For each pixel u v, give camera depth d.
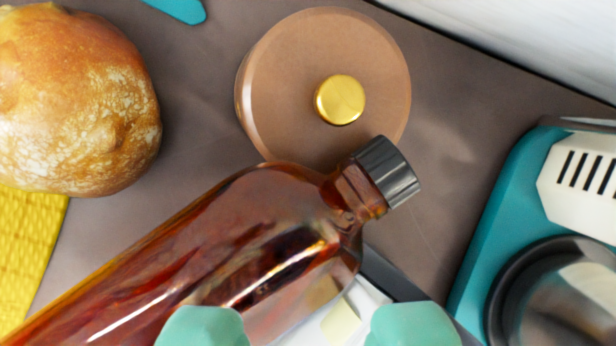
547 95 0.341
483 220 0.340
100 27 0.249
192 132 0.303
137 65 0.255
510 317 0.338
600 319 0.286
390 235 0.340
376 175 0.210
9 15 0.236
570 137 0.327
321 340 0.251
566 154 0.315
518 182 0.332
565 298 0.307
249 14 0.296
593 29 0.239
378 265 0.281
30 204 0.293
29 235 0.296
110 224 0.305
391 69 0.235
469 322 0.346
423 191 0.339
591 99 0.348
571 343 0.293
